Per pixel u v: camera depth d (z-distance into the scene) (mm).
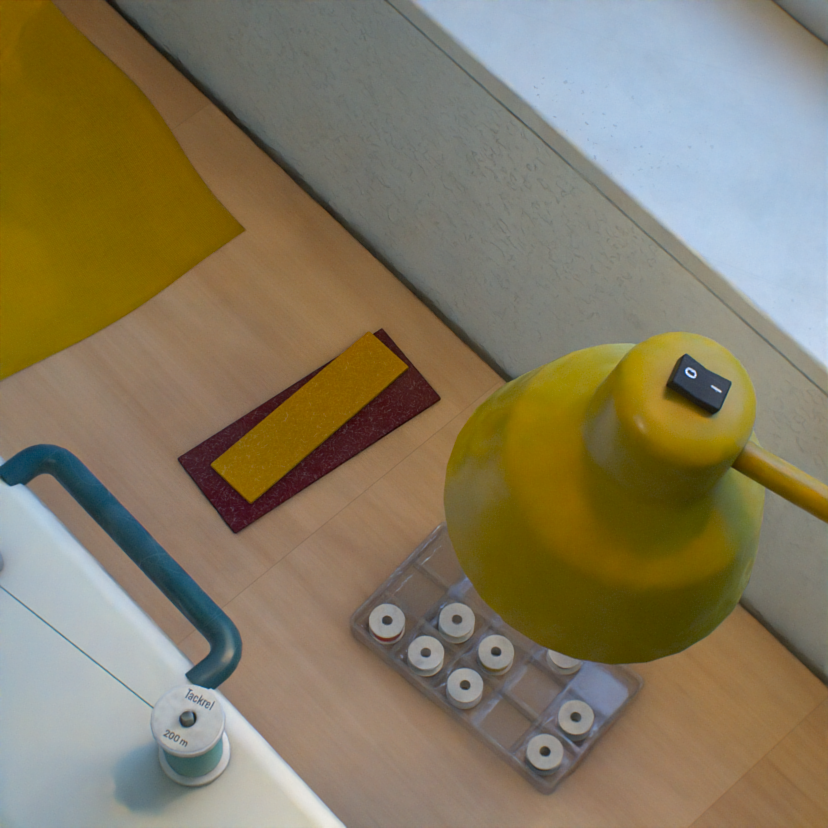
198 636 1304
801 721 1290
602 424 809
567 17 1174
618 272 1190
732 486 837
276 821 947
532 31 1170
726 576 856
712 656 1306
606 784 1270
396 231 1390
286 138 1434
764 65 1164
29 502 1012
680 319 1170
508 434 851
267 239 1423
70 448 1355
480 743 1279
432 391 1375
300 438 1355
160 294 1403
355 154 1363
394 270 1434
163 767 951
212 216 1428
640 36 1170
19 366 1378
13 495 1012
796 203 1127
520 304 1315
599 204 1158
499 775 1271
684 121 1147
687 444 788
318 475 1348
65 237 1419
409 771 1271
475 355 1390
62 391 1372
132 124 1458
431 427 1367
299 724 1282
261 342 1390
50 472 1021
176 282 1407
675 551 831
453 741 1279
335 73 1310
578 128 1144
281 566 1324
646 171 1133
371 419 1365
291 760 1272
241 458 1348
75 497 1016
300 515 1339
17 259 1411
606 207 1154
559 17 1174
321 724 1282
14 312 1394
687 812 1264
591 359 858
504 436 853
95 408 1367
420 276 1407
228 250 1419
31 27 1489
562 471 830
